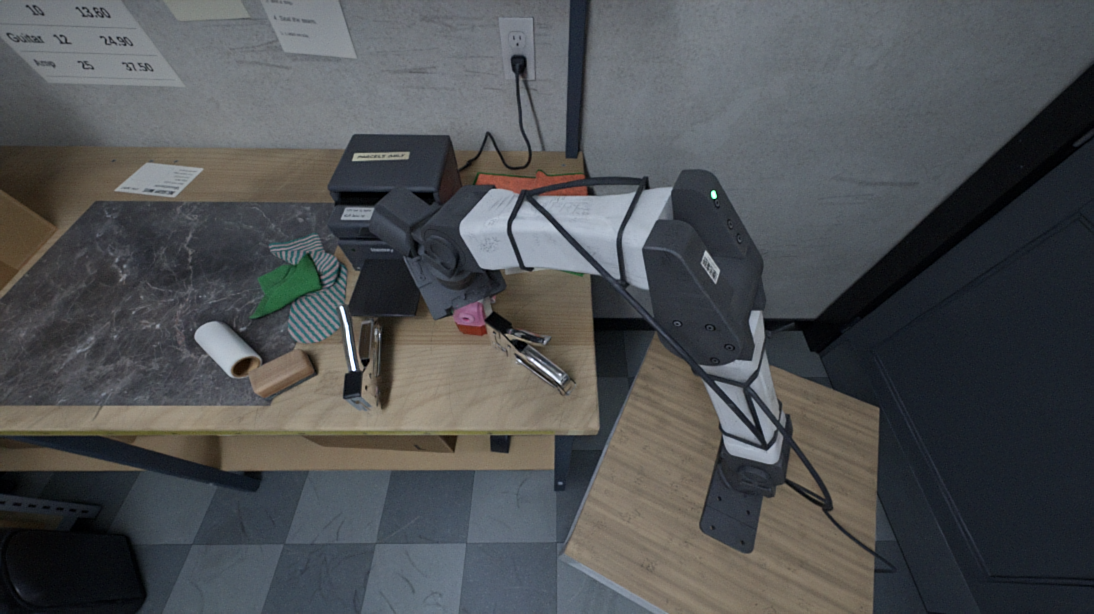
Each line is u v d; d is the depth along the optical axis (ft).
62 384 2.010
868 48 2.613
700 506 1.756
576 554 1.646
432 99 2.886
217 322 2.082
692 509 1.748
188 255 2.504
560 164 3.094
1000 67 2.718
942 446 3.782
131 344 2.144
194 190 2.857
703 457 1.874
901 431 4.186
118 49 2.590
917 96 2.885
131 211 2.718
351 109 2.947
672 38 2.557
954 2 2.399
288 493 4.438
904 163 3.372
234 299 2.320
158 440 4.108
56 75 2.726
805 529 1.711
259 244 2.566
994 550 3.333
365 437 3.686
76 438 2.749
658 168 3.403
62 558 3.388
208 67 2.692
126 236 2.587
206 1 2.369
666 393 2.052
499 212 1.092
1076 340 2.815
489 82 2.786
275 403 1.978
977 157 3.325
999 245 3.271
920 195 3.669
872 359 4.571
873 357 4.559
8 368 2.054
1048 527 2.970
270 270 2.447
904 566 4.139
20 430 1.901
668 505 1.756
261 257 2.504
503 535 4.241
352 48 2.587
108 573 3.640
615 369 5.359
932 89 2.843
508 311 2.310
